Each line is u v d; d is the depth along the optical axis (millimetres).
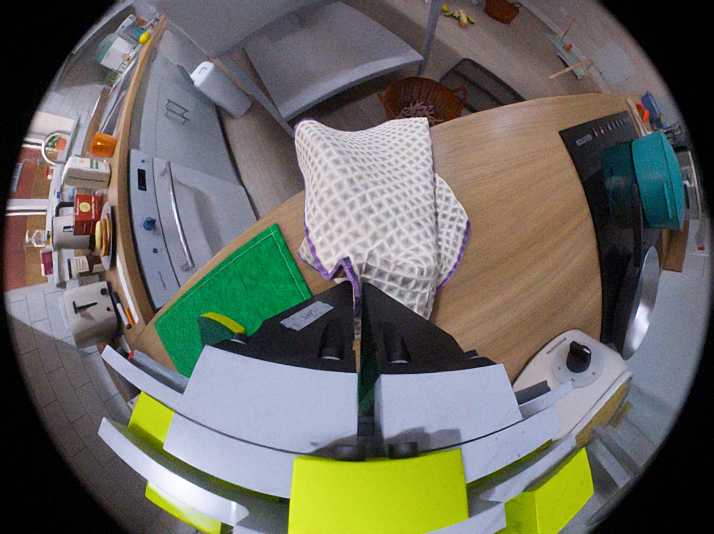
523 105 148
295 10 266
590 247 157
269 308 207
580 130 128
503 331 187
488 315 187
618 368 62
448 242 181
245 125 1086
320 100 836
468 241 181
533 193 164
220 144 914
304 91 805
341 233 127
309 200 140
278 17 268
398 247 128
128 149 281
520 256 176
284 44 760
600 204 140
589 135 125
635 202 61
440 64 885
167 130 476
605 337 156
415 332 65
